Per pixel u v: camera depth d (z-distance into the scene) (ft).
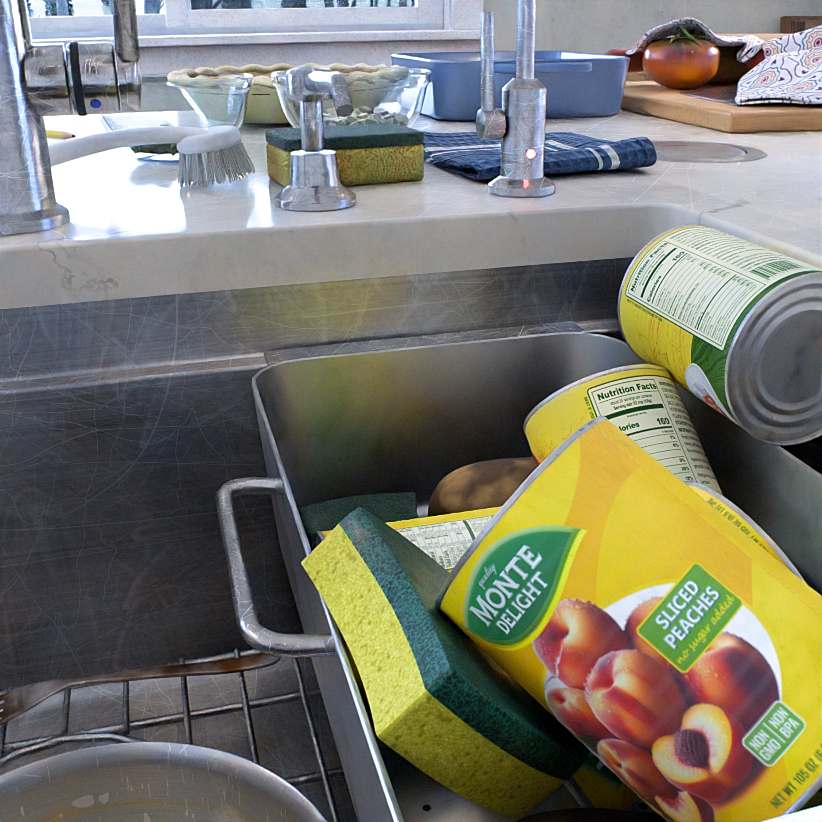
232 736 1.733
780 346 1.284
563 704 0.829
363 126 2.147
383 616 0.913
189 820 1.221
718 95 3.258
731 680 0.755
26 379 1.642
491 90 1.845
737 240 1.439
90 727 1.751
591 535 0.802
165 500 1.744
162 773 1.193
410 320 1.802
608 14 9.097
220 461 1.745
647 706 0.774
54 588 1.749
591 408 1.386
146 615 1.822
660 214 1.835
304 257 1.688
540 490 0.818
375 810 0.860
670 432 1.369
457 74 3.091
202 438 1.718
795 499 1.296
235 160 2.031
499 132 1.864
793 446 1.554
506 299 1.840
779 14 9.566
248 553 1.832
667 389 1.418
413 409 1.771
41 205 1.660
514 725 0.831
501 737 0.830
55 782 1.166
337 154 1.987
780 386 1.309
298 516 1.162
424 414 1.780
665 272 1.451
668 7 9.229
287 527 1.348
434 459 1.814
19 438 1.627
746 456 1.401
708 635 0.767
